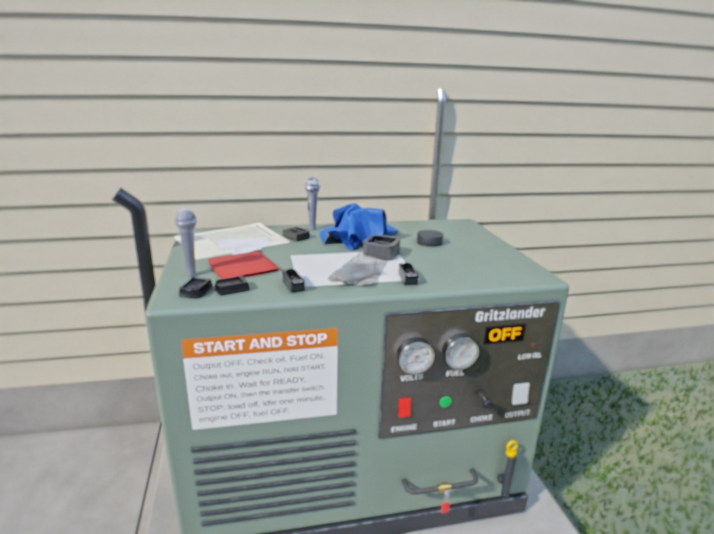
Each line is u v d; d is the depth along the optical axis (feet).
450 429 4.245
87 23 4.699
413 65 5.489
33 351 5.774
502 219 6.403
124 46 4.822
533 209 6.456
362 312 3.659
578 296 7.163
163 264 5.706
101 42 4.770
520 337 4.020
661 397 7.178
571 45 5.760
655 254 7.159
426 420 4.147
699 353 8.115
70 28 4.680
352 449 4.127
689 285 7.549
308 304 3.552
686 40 6.008
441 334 3.853
